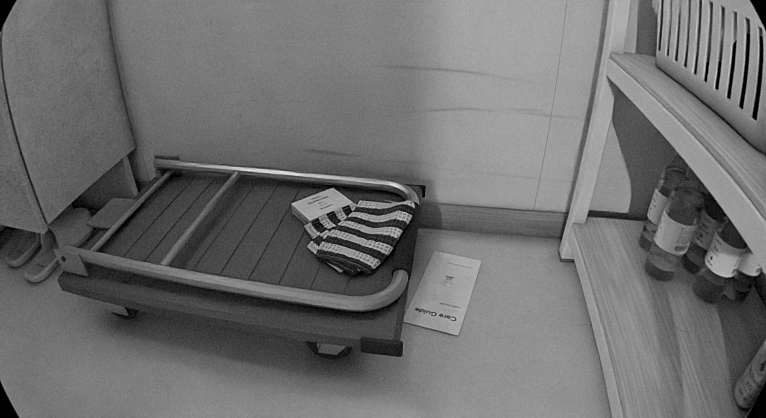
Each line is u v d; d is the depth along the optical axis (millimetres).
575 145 844
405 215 714
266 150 962
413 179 945
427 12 755
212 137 964
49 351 664
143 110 952
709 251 613
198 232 764
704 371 514
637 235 796
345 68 835
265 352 707
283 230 769
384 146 914
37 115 671
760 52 380
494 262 896
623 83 593
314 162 960
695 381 503
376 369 681
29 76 630
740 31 343
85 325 731
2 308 736
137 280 654
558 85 786
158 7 810
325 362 692
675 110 436
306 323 589
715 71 419
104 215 794
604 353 590
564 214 923
